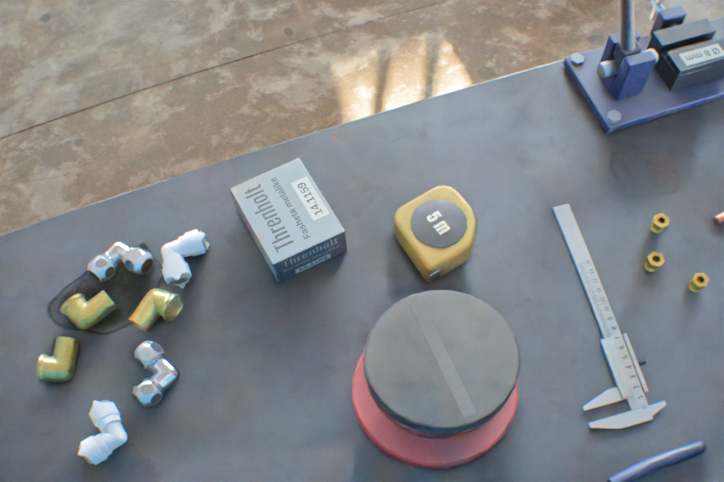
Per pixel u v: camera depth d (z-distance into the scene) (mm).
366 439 725
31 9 2064
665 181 826
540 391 739
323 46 1973
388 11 2015
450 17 2003
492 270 790
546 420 728
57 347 745
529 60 1943
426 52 1958
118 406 742
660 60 853
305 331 769
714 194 819
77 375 755
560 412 730
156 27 2016
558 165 837
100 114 1910
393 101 1900
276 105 1904
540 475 707
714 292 774
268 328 771
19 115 1918
